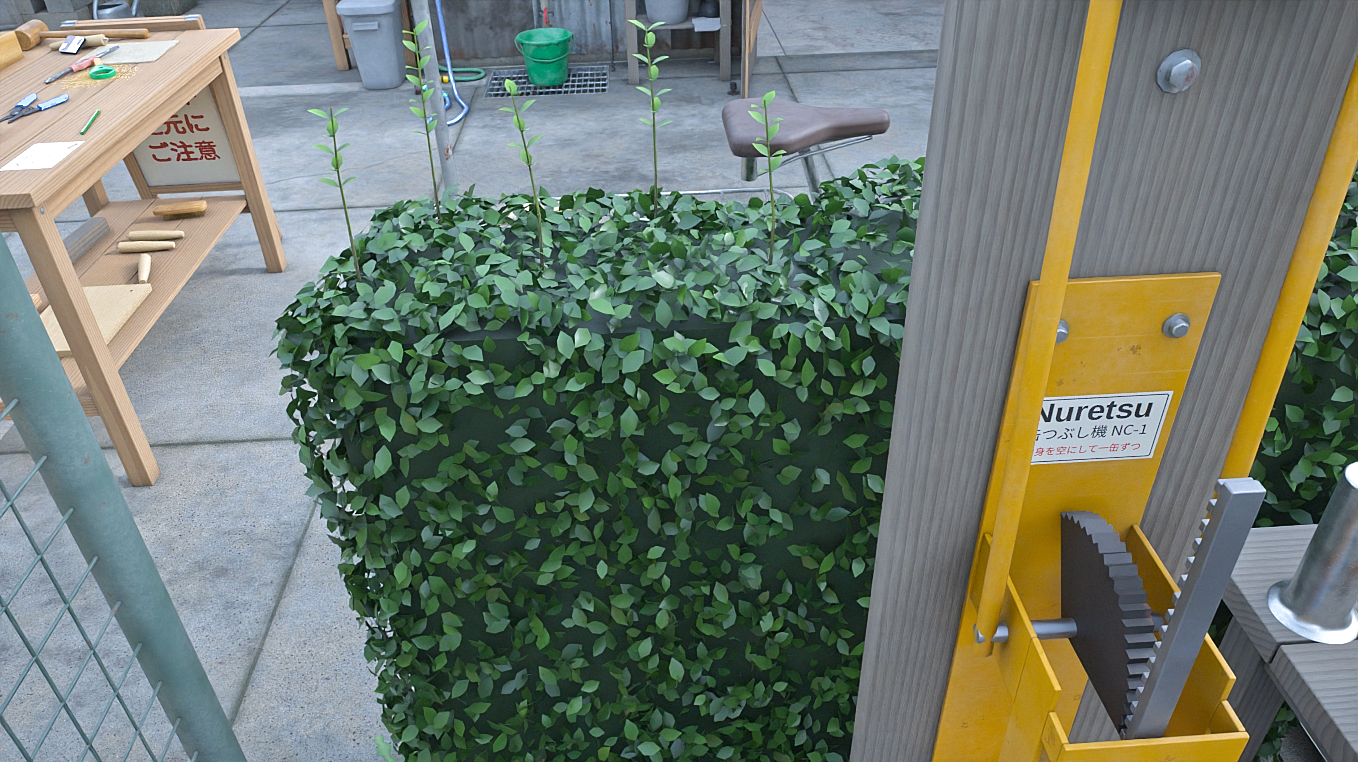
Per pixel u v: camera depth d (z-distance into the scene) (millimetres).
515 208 1102
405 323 952
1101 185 483
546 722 1191
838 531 1089
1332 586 782
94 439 784
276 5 6309
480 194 3620
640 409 926
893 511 602
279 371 2646
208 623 1896
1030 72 448
